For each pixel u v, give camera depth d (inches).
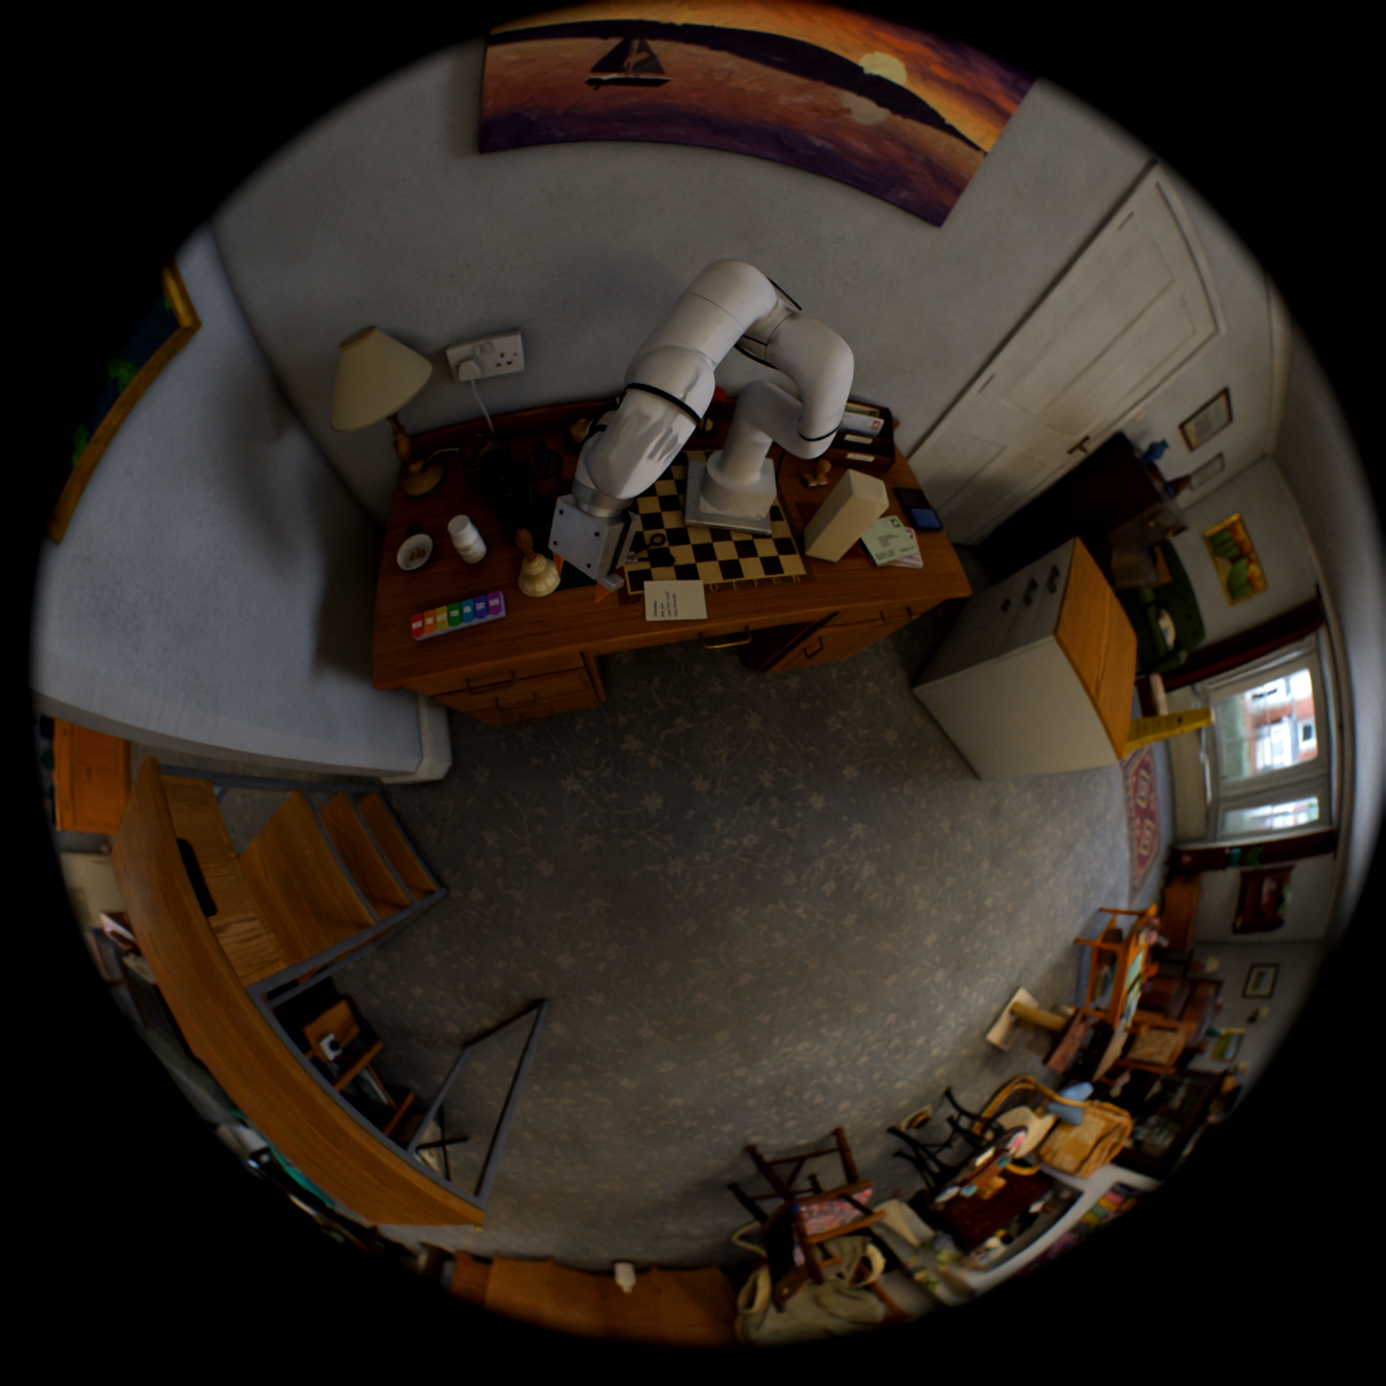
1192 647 74.14
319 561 22.11
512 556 25.98
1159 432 32.76
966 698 54.62
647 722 53.67
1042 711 43.20
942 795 60.23
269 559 15.43
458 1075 29.93
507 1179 20.64
